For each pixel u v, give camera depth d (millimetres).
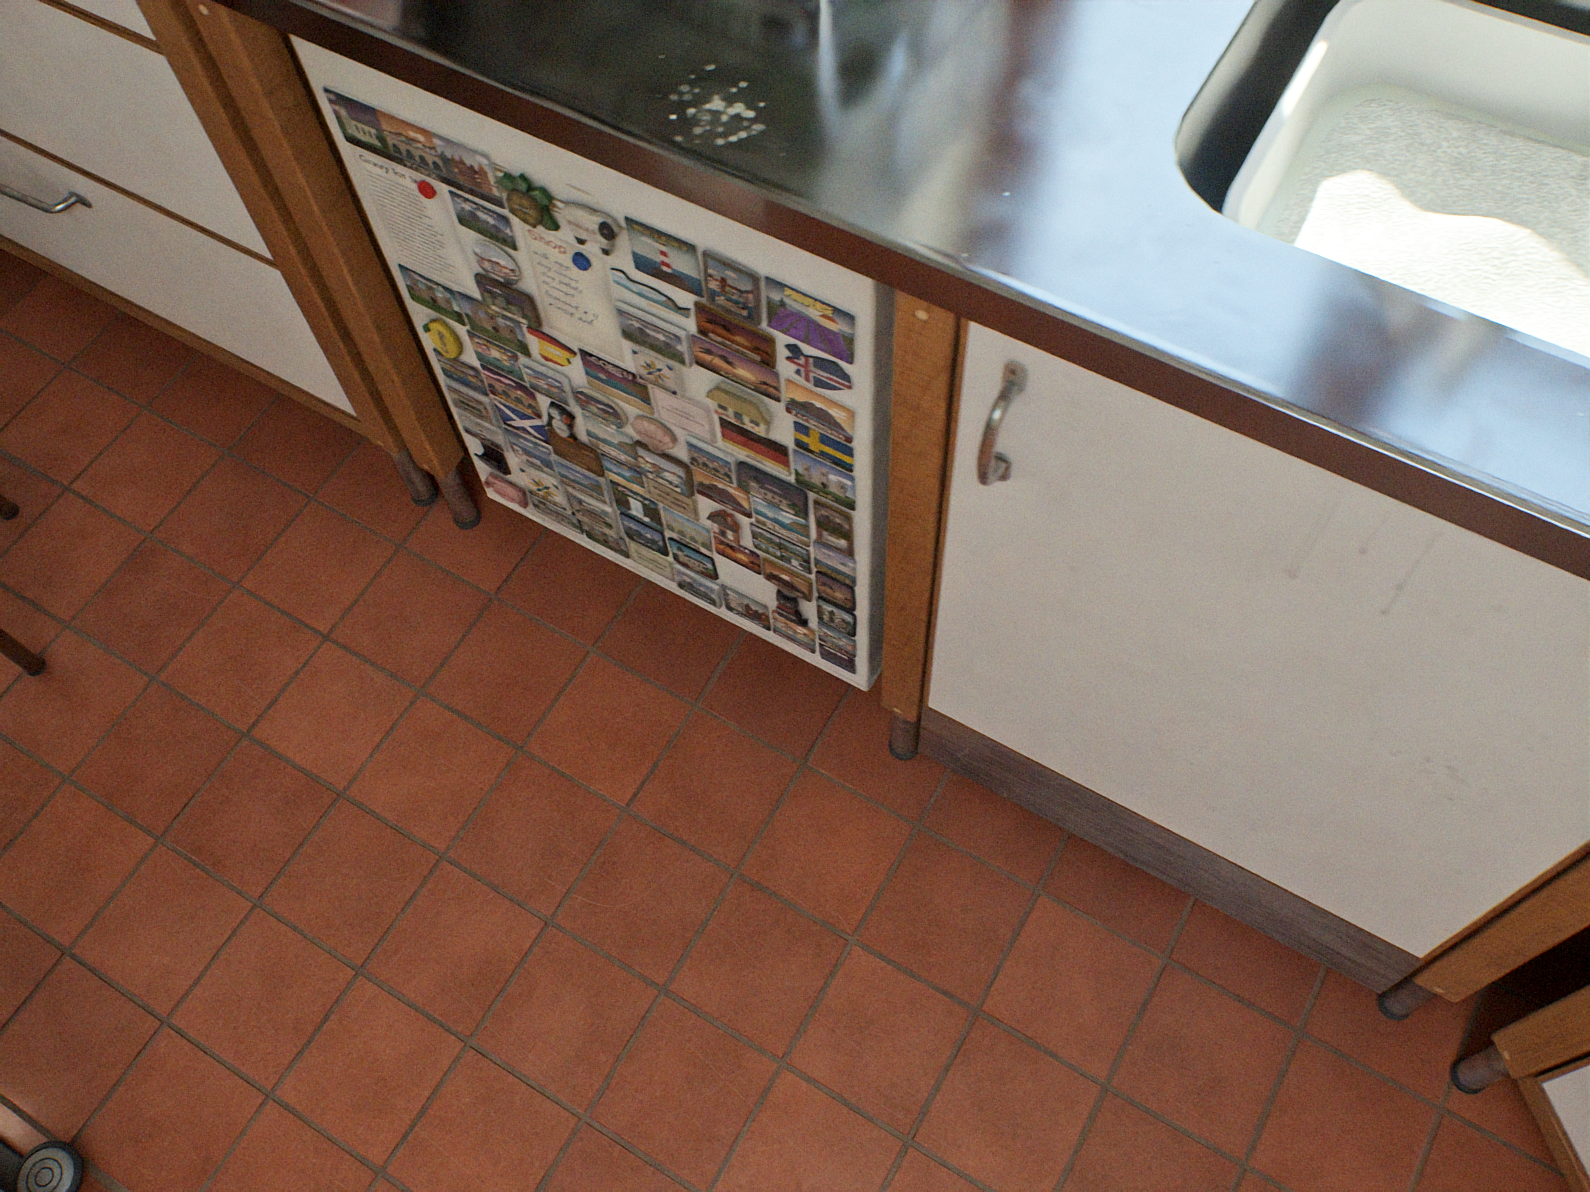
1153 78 967
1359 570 940
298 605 1831
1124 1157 1466
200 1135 1517
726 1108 1507
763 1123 1498
